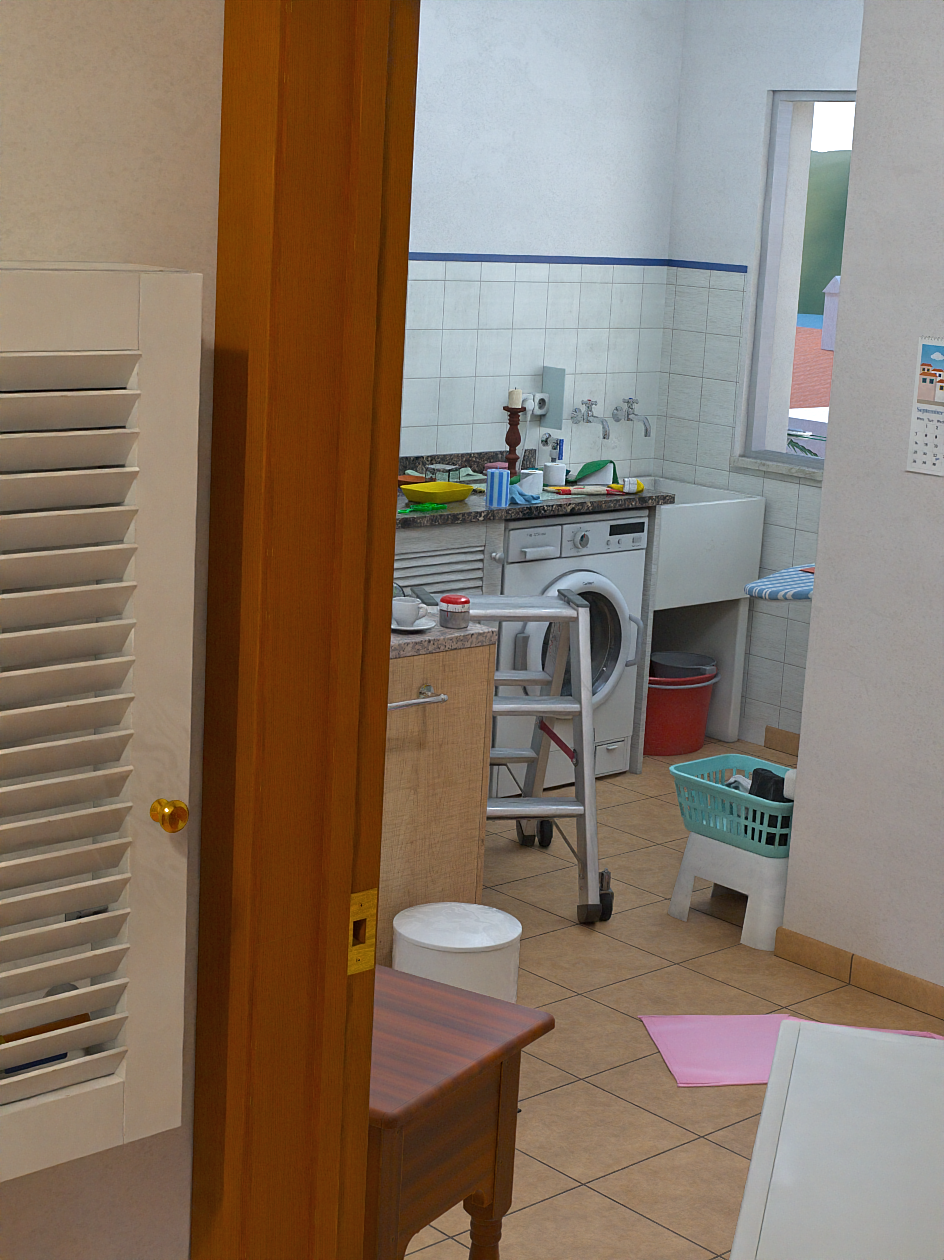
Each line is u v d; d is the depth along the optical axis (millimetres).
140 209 1898
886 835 4767
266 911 2048
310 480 1982
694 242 6988
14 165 1803
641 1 6766
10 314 1672
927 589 4614
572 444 6935
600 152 6770
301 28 1875
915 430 4587
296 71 1881
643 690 6506
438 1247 3563
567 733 6319
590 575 6202
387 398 2028
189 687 1865
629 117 6830
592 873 5148
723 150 6854
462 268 6455
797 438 7196
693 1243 3624
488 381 6621
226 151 1931
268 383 1934
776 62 6655
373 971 2164
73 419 1744
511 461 6437
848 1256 2063
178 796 1880
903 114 4529
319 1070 2126
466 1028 2684
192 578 1845
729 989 4810
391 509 2059
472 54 6322
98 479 1759
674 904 5277
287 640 2001
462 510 5812
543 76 6537
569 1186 3809
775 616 6892
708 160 6906
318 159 1916
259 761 2014
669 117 6958
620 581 6351
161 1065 1926
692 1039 4500
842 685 4816
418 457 6456
